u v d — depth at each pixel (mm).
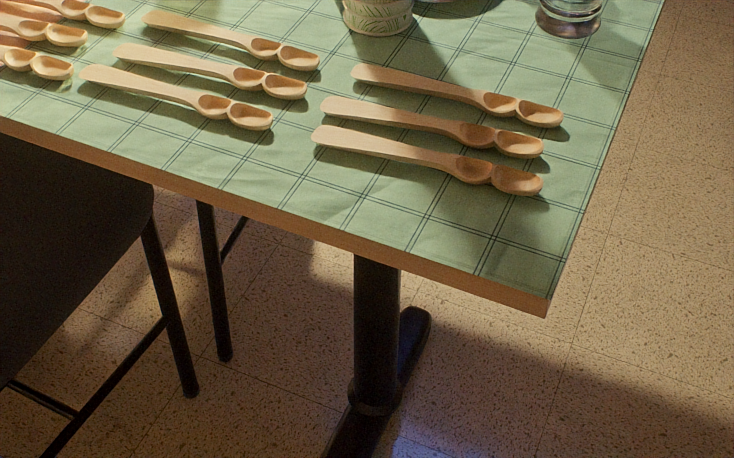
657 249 1815
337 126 876
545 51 972
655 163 2010
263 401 1548
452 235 767
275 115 888
